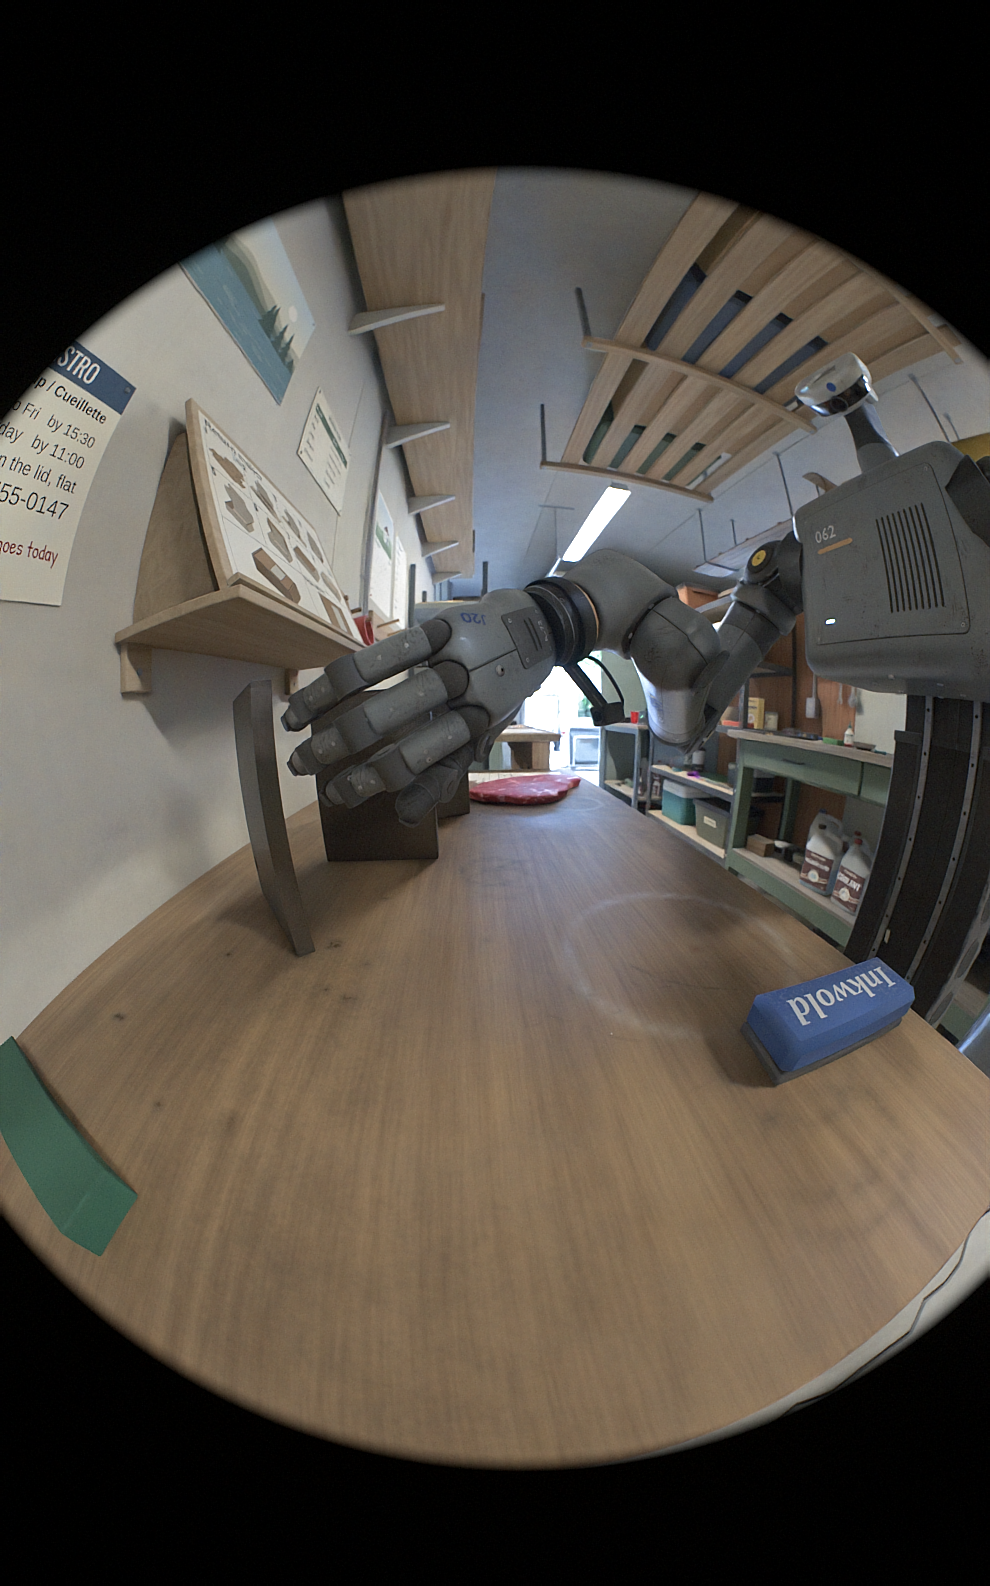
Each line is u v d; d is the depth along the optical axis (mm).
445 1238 70
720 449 965
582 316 420
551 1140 115
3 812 80
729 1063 143
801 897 1343
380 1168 96
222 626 255
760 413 643
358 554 874
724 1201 74
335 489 603
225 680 393
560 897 329
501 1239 72
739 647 448
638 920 286
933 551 124
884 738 1225
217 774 393
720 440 901
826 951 214
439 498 1440
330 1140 104
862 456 160
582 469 1303
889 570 184
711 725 507
